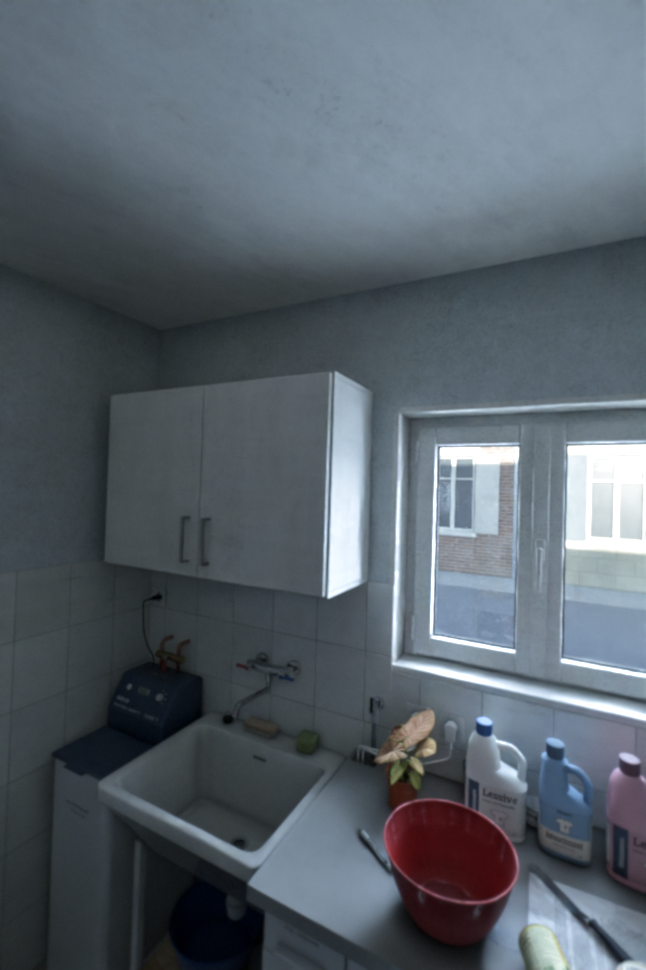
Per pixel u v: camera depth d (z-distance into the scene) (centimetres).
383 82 79.7
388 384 157.8
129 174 105.6
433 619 162.1
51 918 162.5
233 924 166.1
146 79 80.6
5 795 155.7
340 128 90.2
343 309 167.0
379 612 156.5
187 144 95.7
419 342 152.9
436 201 111.9
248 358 187.2
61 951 159.3
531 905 100.1
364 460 154.4
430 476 161.0
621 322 125.7
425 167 100.3
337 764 154.1
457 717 142.3
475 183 105.0
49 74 80.2
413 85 80.1
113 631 192.6
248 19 69.7
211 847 117.6
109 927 152.1
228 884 129.5
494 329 141.6
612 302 126.9
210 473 151.9
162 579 206.5
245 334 188.3
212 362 196.5
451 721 143.1
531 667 142.8
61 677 172.6
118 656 195.0
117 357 192.0
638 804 105.3
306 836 118.0
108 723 184.6
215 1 67.2
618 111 84.2
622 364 125.4
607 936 91.5
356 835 118.9
